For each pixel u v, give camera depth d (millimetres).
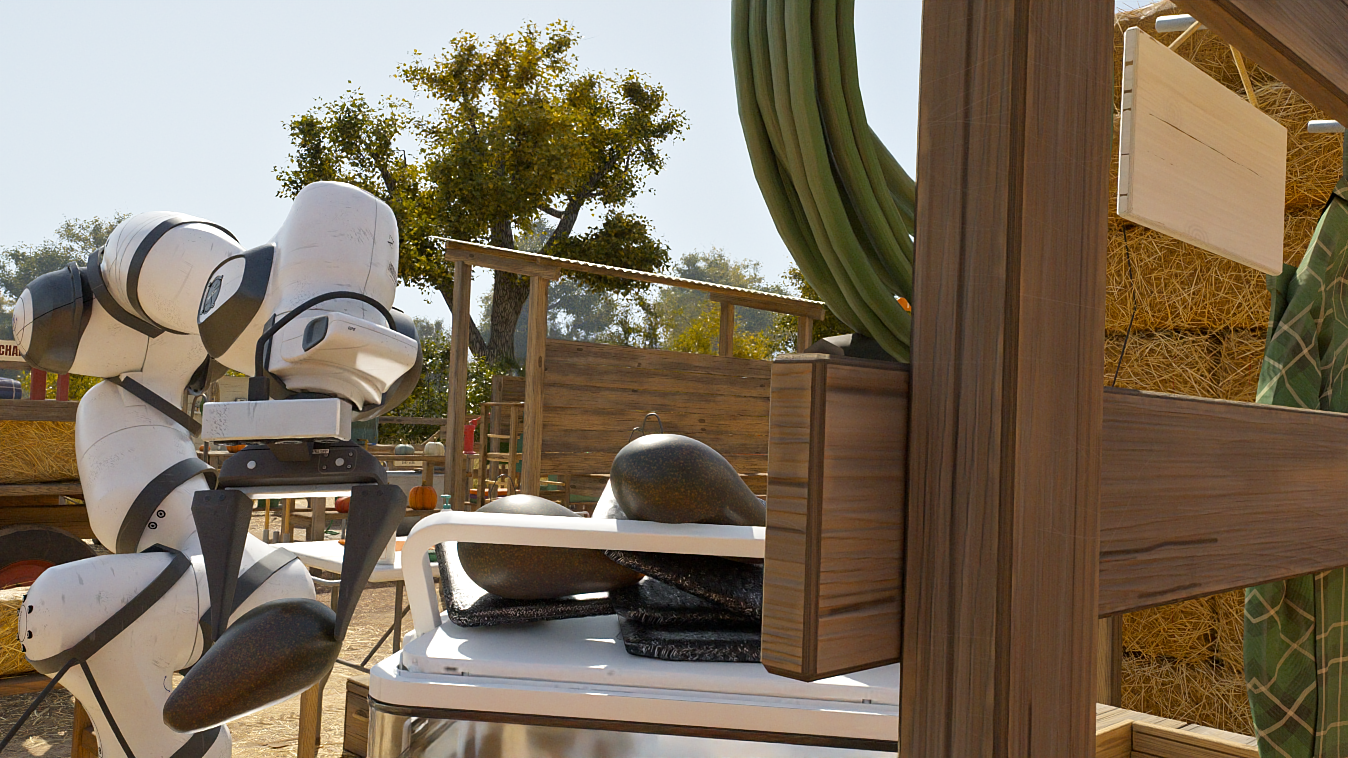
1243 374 3965
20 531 4910
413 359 772
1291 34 581
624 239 37086
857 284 391
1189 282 4091
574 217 39963
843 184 392
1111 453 433
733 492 641
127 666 984
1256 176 713
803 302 8983
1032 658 315
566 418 7434
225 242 1050
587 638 668
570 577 656
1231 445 523
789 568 307
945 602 318
